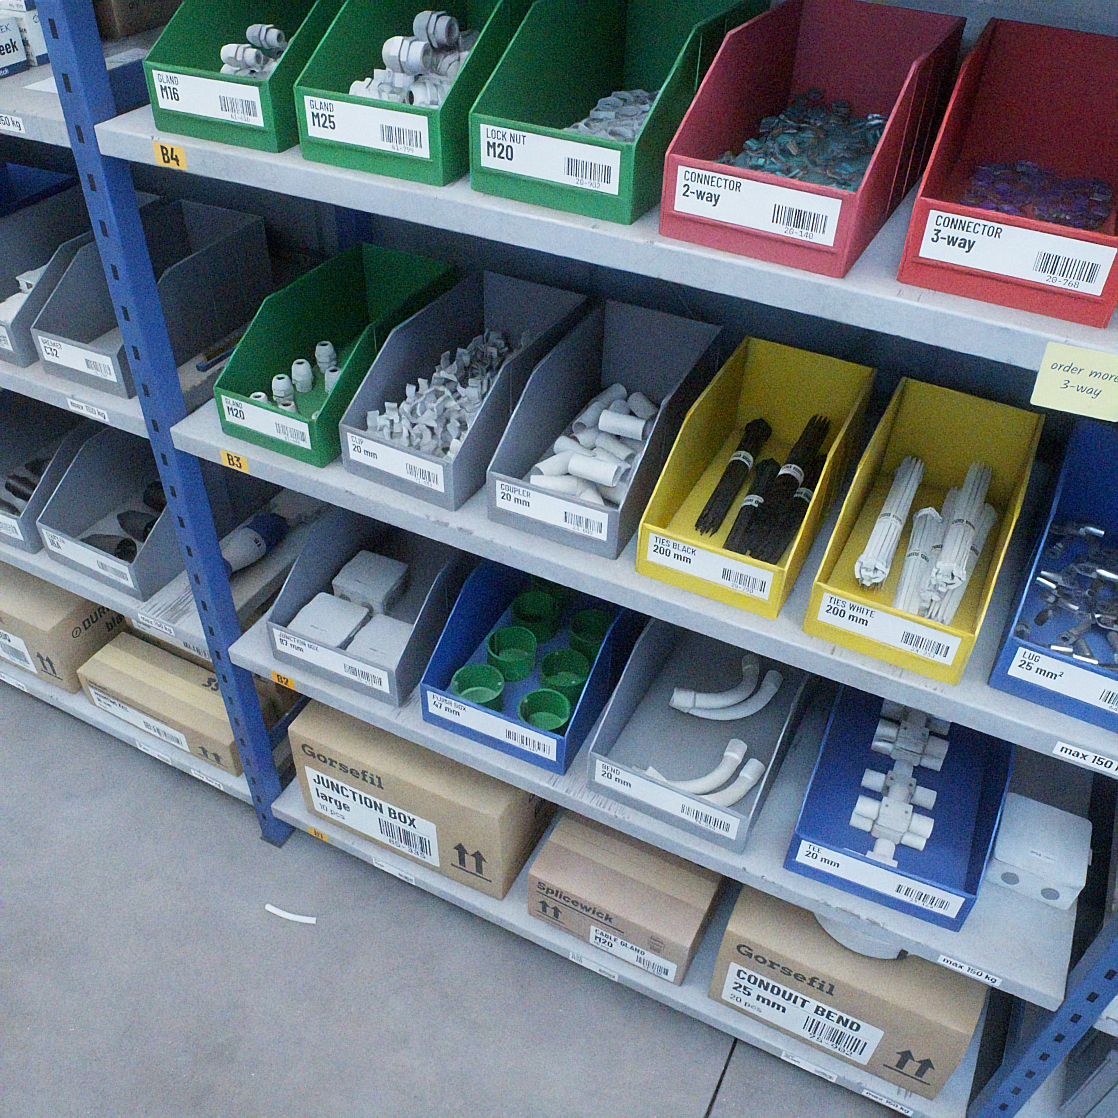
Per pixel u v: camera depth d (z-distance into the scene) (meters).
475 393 1.179
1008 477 1.105
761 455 1.194
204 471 1.564
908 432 1.131
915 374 1.232
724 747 1.346
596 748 1.268
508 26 0.880
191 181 1.583
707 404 1.082
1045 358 0.704
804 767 1.331
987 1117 1.290
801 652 0.970
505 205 0.842
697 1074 1.509
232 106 0.916
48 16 0.928
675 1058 1.527
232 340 1.352
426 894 1.731
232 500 1.646
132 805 1.850
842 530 0.997
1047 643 0.967
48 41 0.946
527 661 1.407
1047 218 0.818
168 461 1.259
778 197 0.736
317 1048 1.525
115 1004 1.565
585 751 1.344
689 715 1.387
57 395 1.291
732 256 0.775
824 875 1.189
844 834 1.246
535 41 0.872
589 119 0.981
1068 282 0.694
